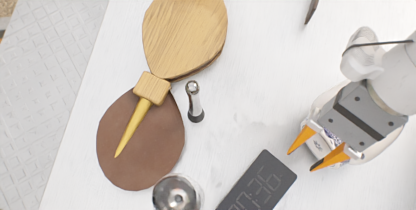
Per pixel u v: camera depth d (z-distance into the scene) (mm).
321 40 807
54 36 1121
